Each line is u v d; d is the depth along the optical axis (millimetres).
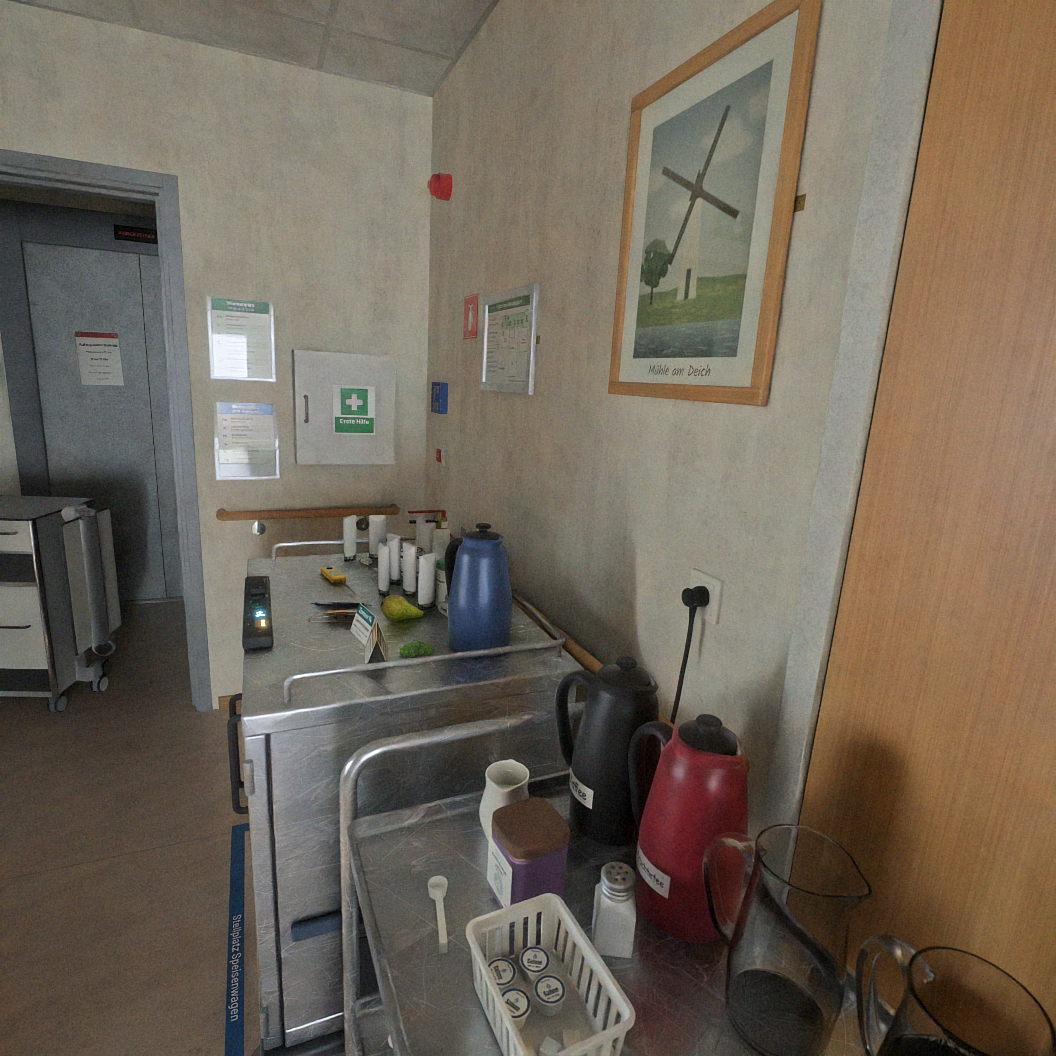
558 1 1529
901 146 718
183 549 2625
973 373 668
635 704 851
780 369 940
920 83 695
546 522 1722
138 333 3645
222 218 2363
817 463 886
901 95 715
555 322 1620
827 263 855
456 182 2315
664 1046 616
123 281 3557
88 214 3401
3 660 2574
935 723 723
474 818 925
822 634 852
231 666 2766
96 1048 1376
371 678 1133
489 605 1214
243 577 2699
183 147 2263
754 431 995
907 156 713
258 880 1074
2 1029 1401
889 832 782
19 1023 1417
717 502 1082
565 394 1586
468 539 1214
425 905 767
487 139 2007
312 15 2002
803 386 902
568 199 1527
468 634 1225
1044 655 618
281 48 2222
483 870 827
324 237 2517
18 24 2010
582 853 867
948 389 693
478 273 2138
